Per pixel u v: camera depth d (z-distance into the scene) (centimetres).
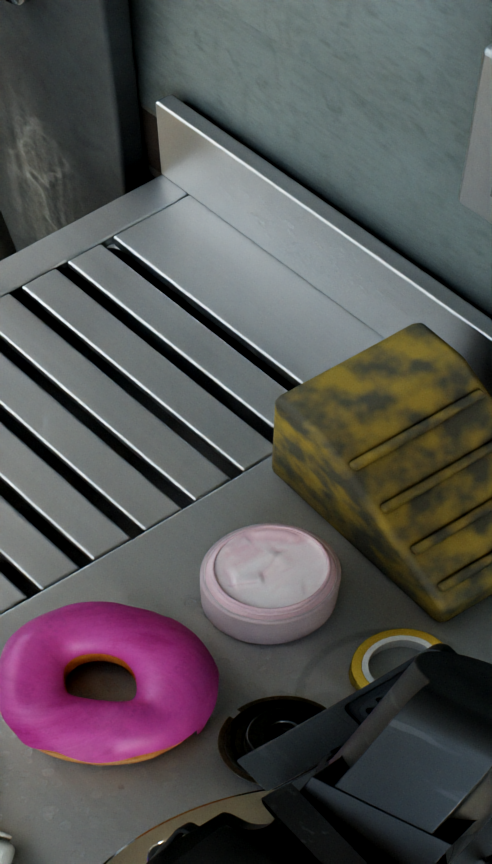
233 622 76.2
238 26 88.8
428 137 78.5
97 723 71.7
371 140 84.6
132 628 75.6
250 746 70.6
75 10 96.5
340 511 80.2
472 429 78.8
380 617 78.4
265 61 88.6
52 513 85.2
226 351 92.4
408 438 77.5
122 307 95.6
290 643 77.8
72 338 105.3
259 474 85.8
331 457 77.2
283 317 93.8
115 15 94.6
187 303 96.5
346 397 78.7
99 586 81.4
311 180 91.5
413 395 78.6
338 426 77.5
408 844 43.0
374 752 44.3
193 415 89.3
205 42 92.5
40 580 82.1
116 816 71.1
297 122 89.4
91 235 99.7
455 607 76.1
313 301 94.4
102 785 72.5
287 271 96.3
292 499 84.4
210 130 95.0
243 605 75.1
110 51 96.7
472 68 72.9
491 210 68.4
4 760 74.0
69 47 100.5
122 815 71.1
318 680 76.0
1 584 82.1
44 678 74.2
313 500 82.7
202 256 97.7
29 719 72.4
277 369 91.7
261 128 92.7
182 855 42.3
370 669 76.1
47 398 91.0
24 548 83.7
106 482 86.5
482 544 77.2
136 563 82.3
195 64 94.7
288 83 88.0
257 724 71.4
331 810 44.3
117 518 97.3
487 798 44.7
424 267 86.9
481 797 44.6
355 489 76.9
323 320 93.3
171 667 73.8
